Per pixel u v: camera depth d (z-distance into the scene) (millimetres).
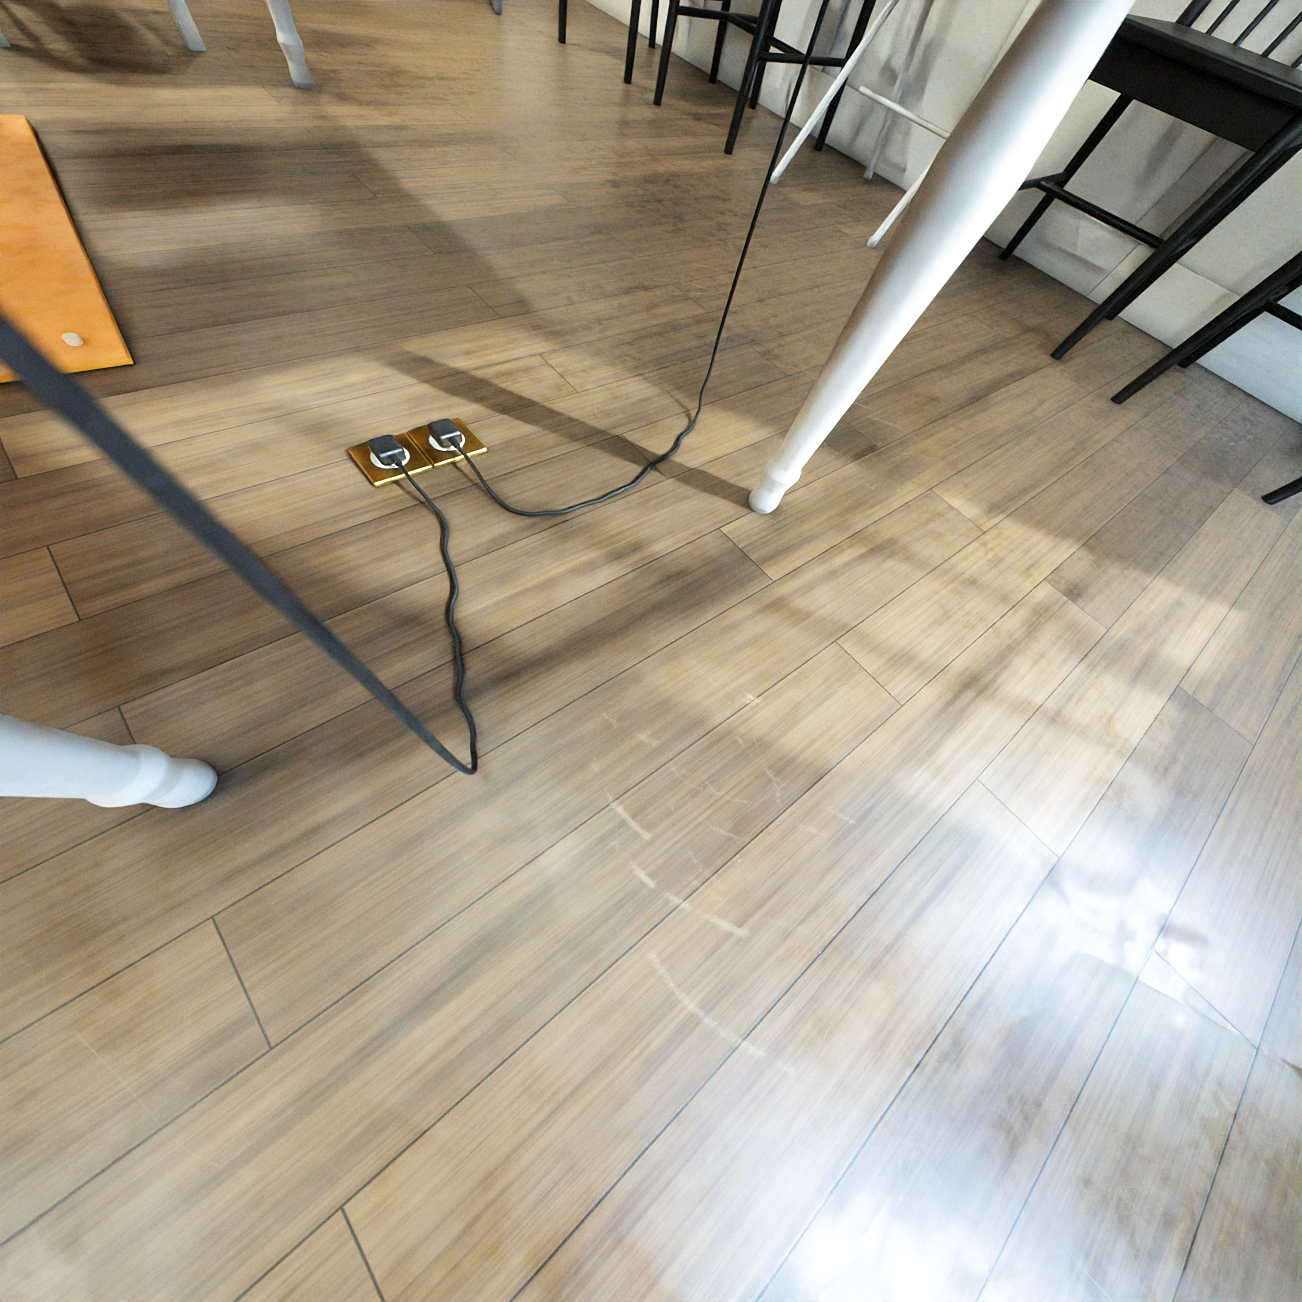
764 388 883
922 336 1088
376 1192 334
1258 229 1117
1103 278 1332
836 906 475
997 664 660
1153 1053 460
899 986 450
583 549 633
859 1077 412
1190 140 1122
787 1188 371
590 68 1605
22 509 528
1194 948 516
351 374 716
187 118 994
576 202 1114
